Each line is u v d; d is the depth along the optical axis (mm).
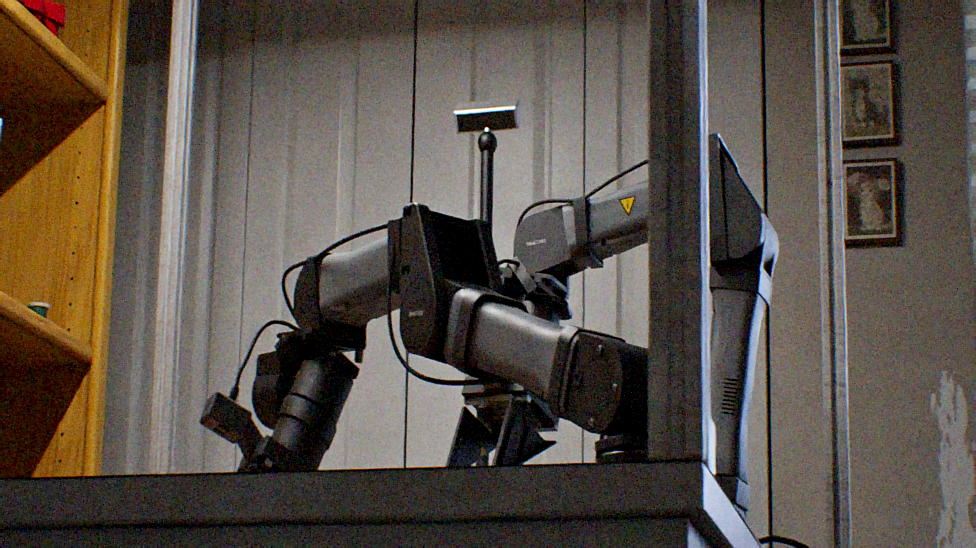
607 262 2957
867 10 2911
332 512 1019
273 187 3123
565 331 1526
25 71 2677
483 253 1744
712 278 2084
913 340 2805
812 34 2940
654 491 975
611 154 2992
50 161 2787
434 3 3121
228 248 3120
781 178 2905
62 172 2779
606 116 3008
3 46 2593
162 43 3237
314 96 3141
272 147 3139
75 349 2644
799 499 2798
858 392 2809
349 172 3105
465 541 1007
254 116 3158
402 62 3113
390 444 2982
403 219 1733
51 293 2742
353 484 1019
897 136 2874
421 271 1695
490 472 1001
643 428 1483
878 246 2847
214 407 1839
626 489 979
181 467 3062
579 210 2157
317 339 1897
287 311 3075
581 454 2905
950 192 2837
